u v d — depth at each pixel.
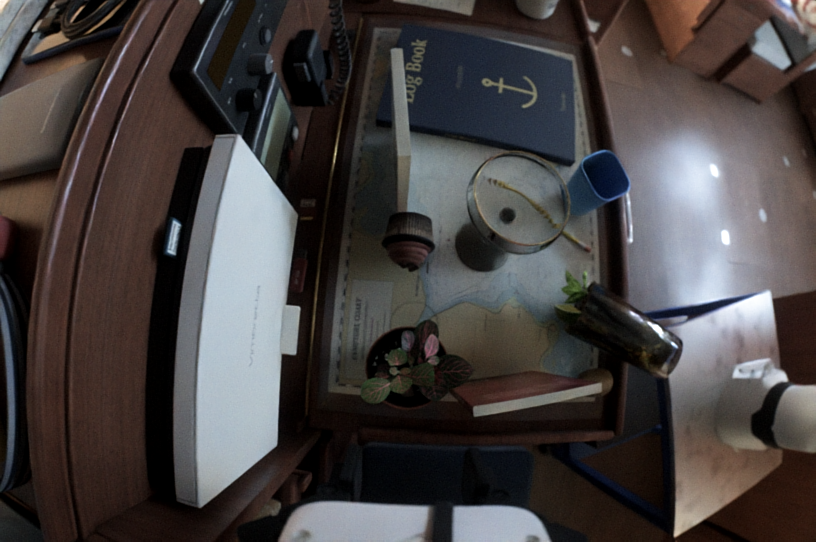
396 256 0.447
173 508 0.180
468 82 0.527
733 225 1.430
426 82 0.524
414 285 0.493
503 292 0.496
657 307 1.342
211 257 0.205
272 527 0.131
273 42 0.336
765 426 0.404
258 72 0.262
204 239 0.207
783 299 0.777
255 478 0.266
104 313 0.157
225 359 0.230
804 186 1.527
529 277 0.500
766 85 1.409
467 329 0.486
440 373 0.359
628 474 1.222
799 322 0.701
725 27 1.168
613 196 0.449
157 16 0.150
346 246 0.499
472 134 0.511
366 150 0.523
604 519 1.187
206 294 0.202
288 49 0.384
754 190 1.479
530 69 0.538
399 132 0.312
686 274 1.372
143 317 0.195
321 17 0.485
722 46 1.298
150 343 0.199
